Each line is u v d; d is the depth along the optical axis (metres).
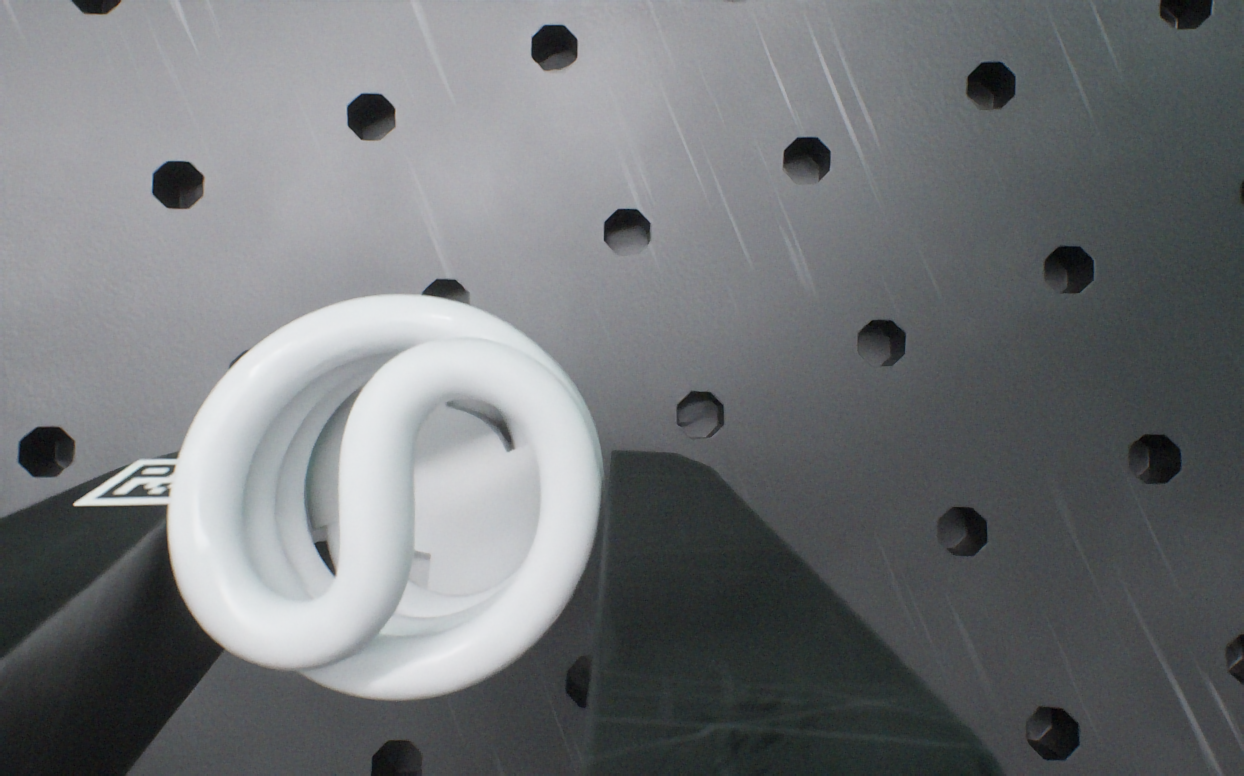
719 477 0.114
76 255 0.204
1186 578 0.203
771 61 0.209
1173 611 0.202
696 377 0.204
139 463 0.119
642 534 0.099
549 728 0.199
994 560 0.202
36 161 0.205
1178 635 0.202
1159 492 0.204
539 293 0.205
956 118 0.208
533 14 0.209
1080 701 0.201
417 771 0.209
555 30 0.211
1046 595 0.202
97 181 0.205
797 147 0.215
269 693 0.198
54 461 0.212
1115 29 0.210
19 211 0.204
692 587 0.089
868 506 0.203
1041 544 0.203
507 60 0.208
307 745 0.198
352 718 0.198
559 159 0.207
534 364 0.102
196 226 0.204
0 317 0.203
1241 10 0.211
